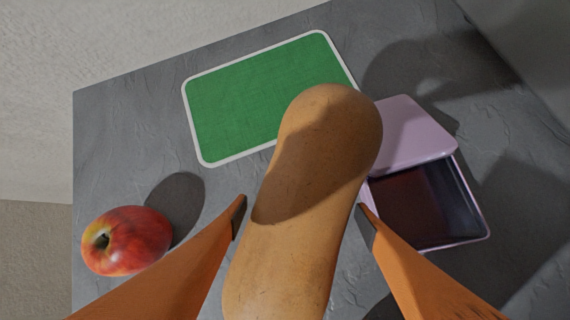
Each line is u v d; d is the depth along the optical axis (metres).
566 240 0.195
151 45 0.295
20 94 0.302
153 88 0.301
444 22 0.279
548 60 0.200
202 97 0.283
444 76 0.256
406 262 0.059
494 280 0.191
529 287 0.187
